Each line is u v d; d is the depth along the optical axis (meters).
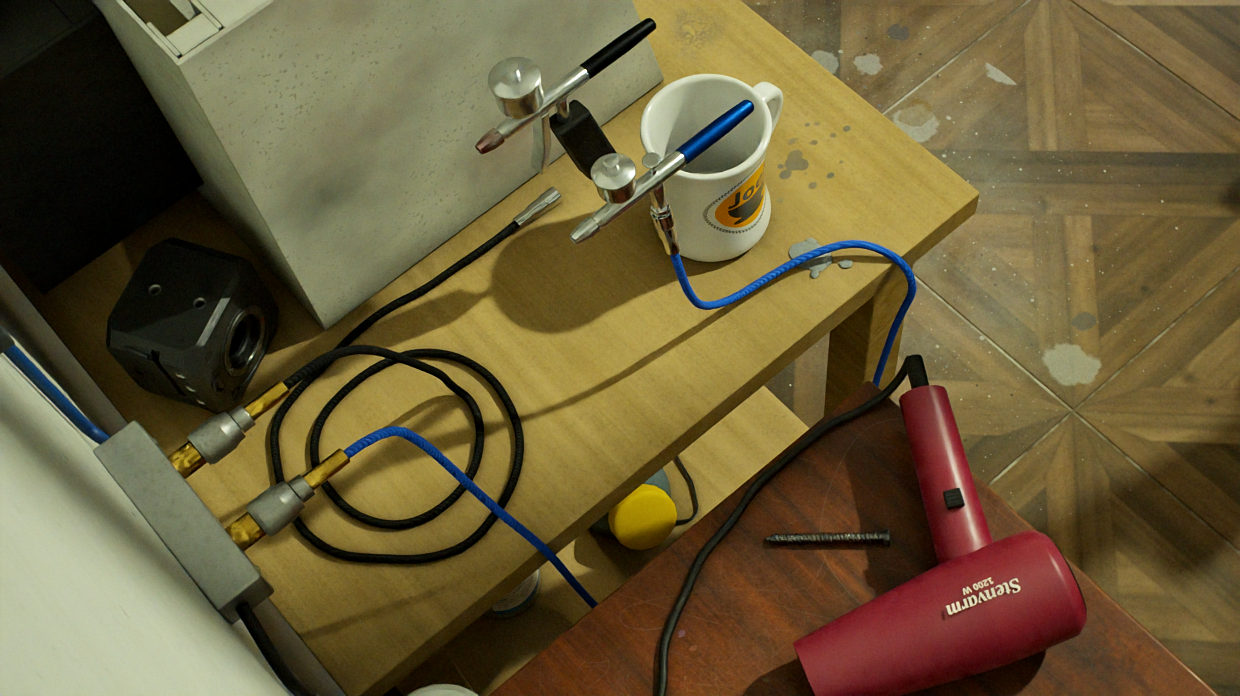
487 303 1.158
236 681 0.652
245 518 0.876
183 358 1.059
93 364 1.168
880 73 2.186
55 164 1.040
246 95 0.922
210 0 0.887
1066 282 2.008
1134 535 1.847
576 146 1.021
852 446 1.077
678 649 1.024
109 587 0.503
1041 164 2.092
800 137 1.198
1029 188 2.077
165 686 0.449
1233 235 2.015
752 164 1.050
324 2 0.911
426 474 1.100
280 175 0.995
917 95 2.163
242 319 1.107
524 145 1.161
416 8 0.969
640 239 1.170
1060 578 0.943
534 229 1.184
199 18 0.881
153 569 0.692
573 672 1.024
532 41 1.076
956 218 1.164
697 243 1.131
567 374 1.125
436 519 1.083
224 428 0.901
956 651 0.947
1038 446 1.910
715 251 1.136
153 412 1.144
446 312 1.158
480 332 1.147
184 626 0.628
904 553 1.039
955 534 0.986
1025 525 1.039
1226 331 1.955
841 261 1.143
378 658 1.042
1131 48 2.163
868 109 1.203
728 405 1.116
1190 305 1.976
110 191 1.093
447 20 0.998
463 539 1.074
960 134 2.127
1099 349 1.961
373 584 1.066
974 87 2.160
